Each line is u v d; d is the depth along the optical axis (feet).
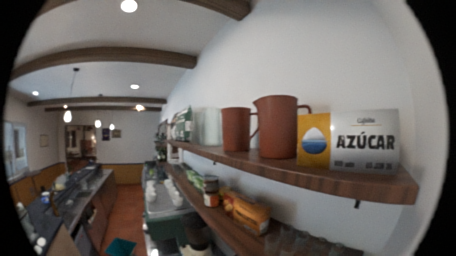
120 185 13.047
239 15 2.063
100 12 1.279
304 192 1.314
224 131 1.676
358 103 0.835
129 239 5.283
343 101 0.969
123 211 8.115
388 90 0.539
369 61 0.651
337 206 0.949
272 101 1.066
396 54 0.349
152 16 2.115
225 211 1.806
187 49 3.831
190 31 2.951
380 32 0.416
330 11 0.822
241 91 2.308
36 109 3.408
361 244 0.560
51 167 5.972
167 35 2.973
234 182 2.471
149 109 12.192
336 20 0.810
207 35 3.191
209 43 3.503
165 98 9.734
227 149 1.642
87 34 1.687
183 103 5.517
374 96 0.681
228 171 2.644
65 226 1.588
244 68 2.224
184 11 2.181
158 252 2.459
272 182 1.731
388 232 0.337
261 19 1.776
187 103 5.009
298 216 1.329
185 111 3.546
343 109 0.976
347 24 0.718
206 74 3.579
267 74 1.799
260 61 1.897
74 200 3.460
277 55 1.617
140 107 11.685
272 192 1.718
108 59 2.836
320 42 1.068
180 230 2.597
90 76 3.972
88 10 0.986
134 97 8.457
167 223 2.452
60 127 8.280
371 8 0.354
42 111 4.514
